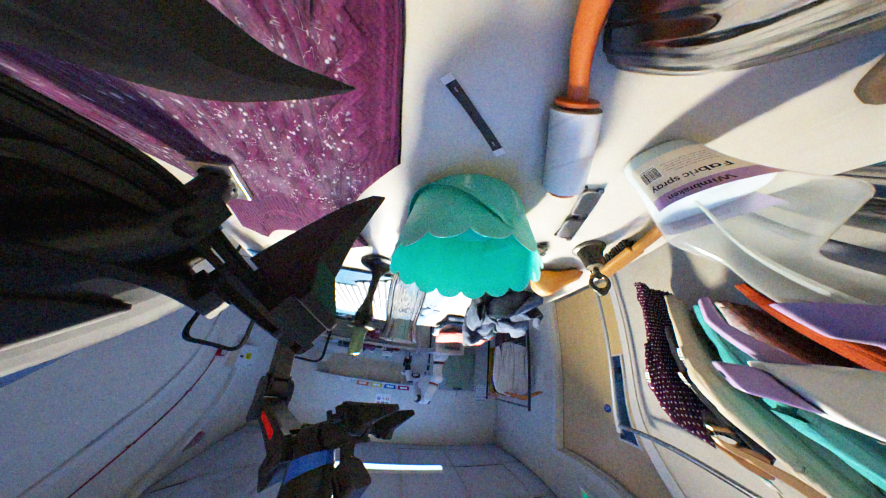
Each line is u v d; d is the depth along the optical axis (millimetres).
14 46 169
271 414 356
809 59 138
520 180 274
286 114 190
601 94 161
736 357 600
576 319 2158
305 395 2441
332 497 204
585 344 1922
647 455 1055
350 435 238
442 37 137
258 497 1268
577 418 1608
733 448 596
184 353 1290
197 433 1504
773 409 533
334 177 273
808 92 151
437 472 1643
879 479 478
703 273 997
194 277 59
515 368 2418
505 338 2701
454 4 118
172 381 1255
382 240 435
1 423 919
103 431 1121
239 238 483
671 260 1235
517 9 117
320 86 68
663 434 971
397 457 1914
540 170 256
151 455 1349
